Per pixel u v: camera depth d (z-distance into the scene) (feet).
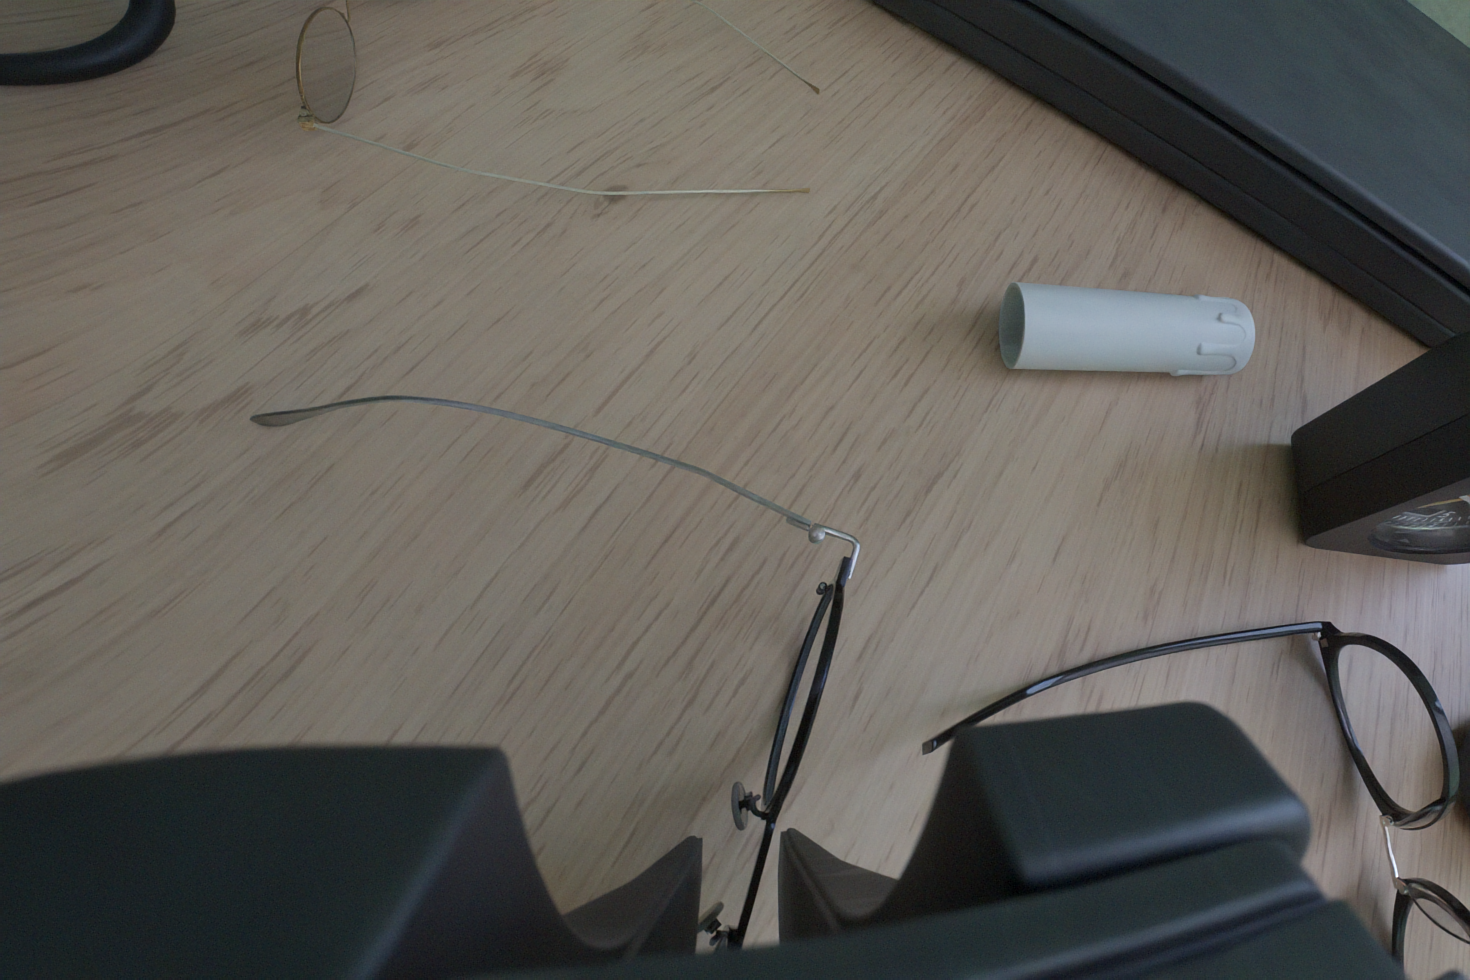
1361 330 0.935
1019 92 0.897
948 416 0.625
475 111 0.580
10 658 0.309
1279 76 0.871
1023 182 0.814
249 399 0.403
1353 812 0.582
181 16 0.503
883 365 0.624
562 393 0.501
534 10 0.661
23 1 0.463
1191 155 0.864
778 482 0.537
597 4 0.698
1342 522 0.633
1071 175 0.854
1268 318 0.867
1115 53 0.812
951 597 0.546
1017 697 0.504
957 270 0.711
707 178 0.647
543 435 0.481
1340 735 0.617
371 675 0.367
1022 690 0.511
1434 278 0.863
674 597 0.467
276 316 0.433
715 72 0.715
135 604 0.333
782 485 0.537
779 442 0.553
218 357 0.405
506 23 0.639
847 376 0.605
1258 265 0.913
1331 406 0.834
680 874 0.257
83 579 0.330
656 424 0.520
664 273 0.582
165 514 0.356
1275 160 0.833
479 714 0.384
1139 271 0.816
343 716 0.351
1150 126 0.852
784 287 0.623
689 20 0.738
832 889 0.229
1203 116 0.819
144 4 0.456
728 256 0.615
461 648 0.396
